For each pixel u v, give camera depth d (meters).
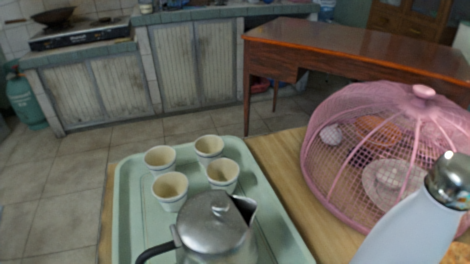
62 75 1.622
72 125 1.855
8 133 1.893
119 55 1.645
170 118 2.055
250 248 0.305
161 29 1.625
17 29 1.752
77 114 1.820
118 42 1.598
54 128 1.798
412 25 1.714
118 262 0.343
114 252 0.354
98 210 1.323
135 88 1.821
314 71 2.804
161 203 0.408
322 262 0.364
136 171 0.519
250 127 1.936
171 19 1.588
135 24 1.540
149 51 1.687
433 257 0.183
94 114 1.863
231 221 0.290
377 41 1.240
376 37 1.303
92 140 1.829
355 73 1.114
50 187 1.450
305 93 2.378
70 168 1.587
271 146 0.585
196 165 0.531
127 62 1.693
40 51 1.565
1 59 1.837
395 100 0.426
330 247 0.383
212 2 1.868
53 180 1.498
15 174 1.534
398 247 0.199
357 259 0.259
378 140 0.562
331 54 1.127
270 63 1.320
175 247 0.290
